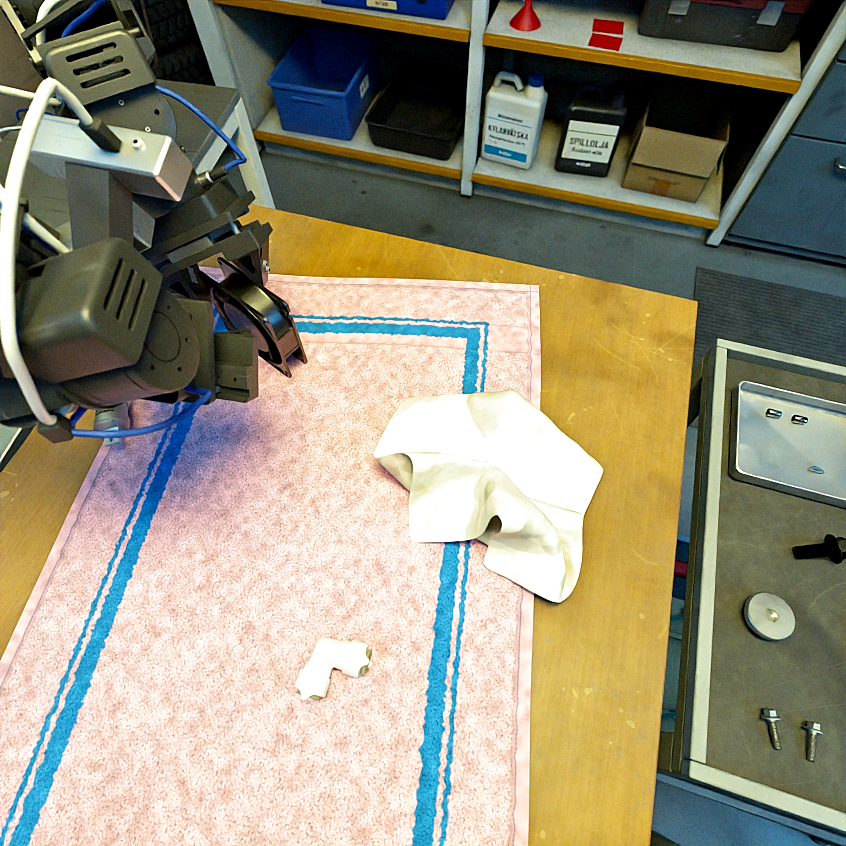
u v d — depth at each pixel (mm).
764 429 550
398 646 416
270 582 440
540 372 537
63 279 241
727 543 497
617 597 436
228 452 497
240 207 438
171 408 521
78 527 464
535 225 1920
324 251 626
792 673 444
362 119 2048
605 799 372
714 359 583
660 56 1438
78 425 517
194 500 475
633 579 443
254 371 385
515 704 396
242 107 1017
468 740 385
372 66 2015
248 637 420
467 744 384
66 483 488
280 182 2044
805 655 451
